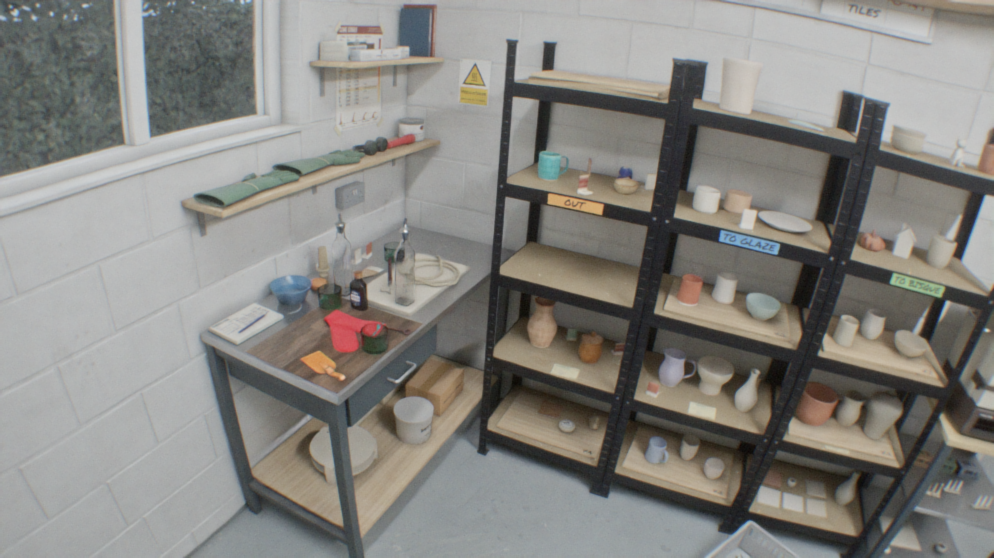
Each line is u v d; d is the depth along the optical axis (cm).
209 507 184.1
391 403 247.5
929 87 152.7
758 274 206.8
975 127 149.3
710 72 188.0
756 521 199.5
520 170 214.1
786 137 149.0
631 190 191.6
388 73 229.4
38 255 109.9
